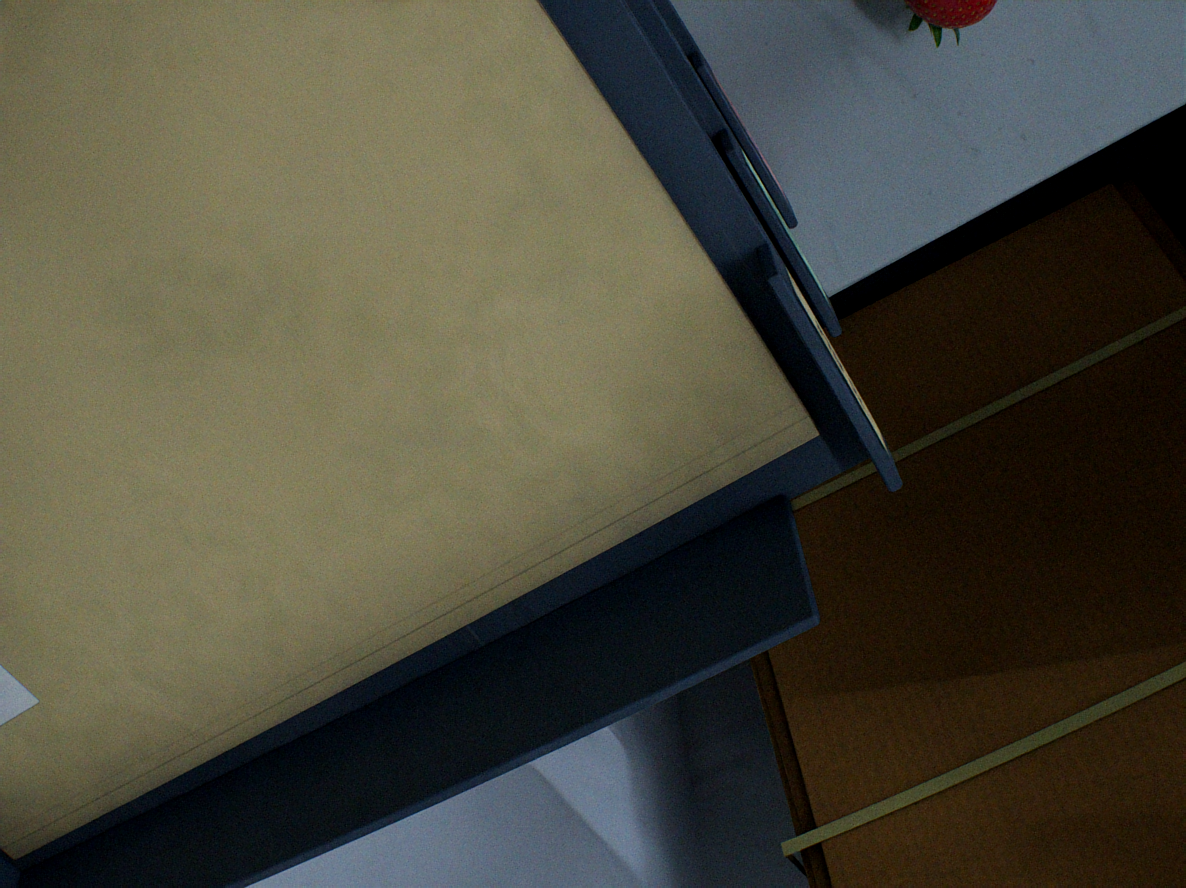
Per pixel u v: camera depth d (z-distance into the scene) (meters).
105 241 0.304
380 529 0.352
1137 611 0.978
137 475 0.339
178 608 0.364
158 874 0.384
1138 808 0.884
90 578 0.357
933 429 1.189
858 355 1.291
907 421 1.210
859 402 0.325
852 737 1.041
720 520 0.360
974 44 0.458
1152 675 0.940
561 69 0.287
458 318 0.319
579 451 0.341
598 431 0.338
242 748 0.400
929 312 1.278
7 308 0.312
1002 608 1.043
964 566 1.085
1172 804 0.872
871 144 0.478
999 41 0.457
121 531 0.349
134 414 0.329
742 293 0.323
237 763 0.404
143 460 0.337
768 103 0.469
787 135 0.476
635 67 0.292
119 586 0.359
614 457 0.342
